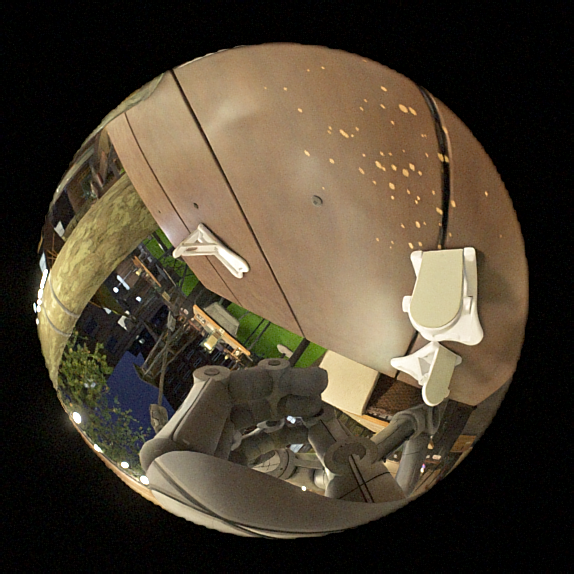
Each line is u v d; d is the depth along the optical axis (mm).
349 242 160
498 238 63
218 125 131
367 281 180
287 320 396
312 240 186
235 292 470
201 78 84
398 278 152
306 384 84
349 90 64
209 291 3196
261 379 84
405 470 253
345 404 612
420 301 92
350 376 656
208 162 180
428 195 88
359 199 124
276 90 84
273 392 88
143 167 269
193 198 256
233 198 207
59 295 572
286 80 74
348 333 281
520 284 54
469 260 85
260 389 82
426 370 172
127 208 801
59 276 563
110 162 959
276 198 171
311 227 174
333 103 77
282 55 52
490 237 69
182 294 10120
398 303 173
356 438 67
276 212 186
